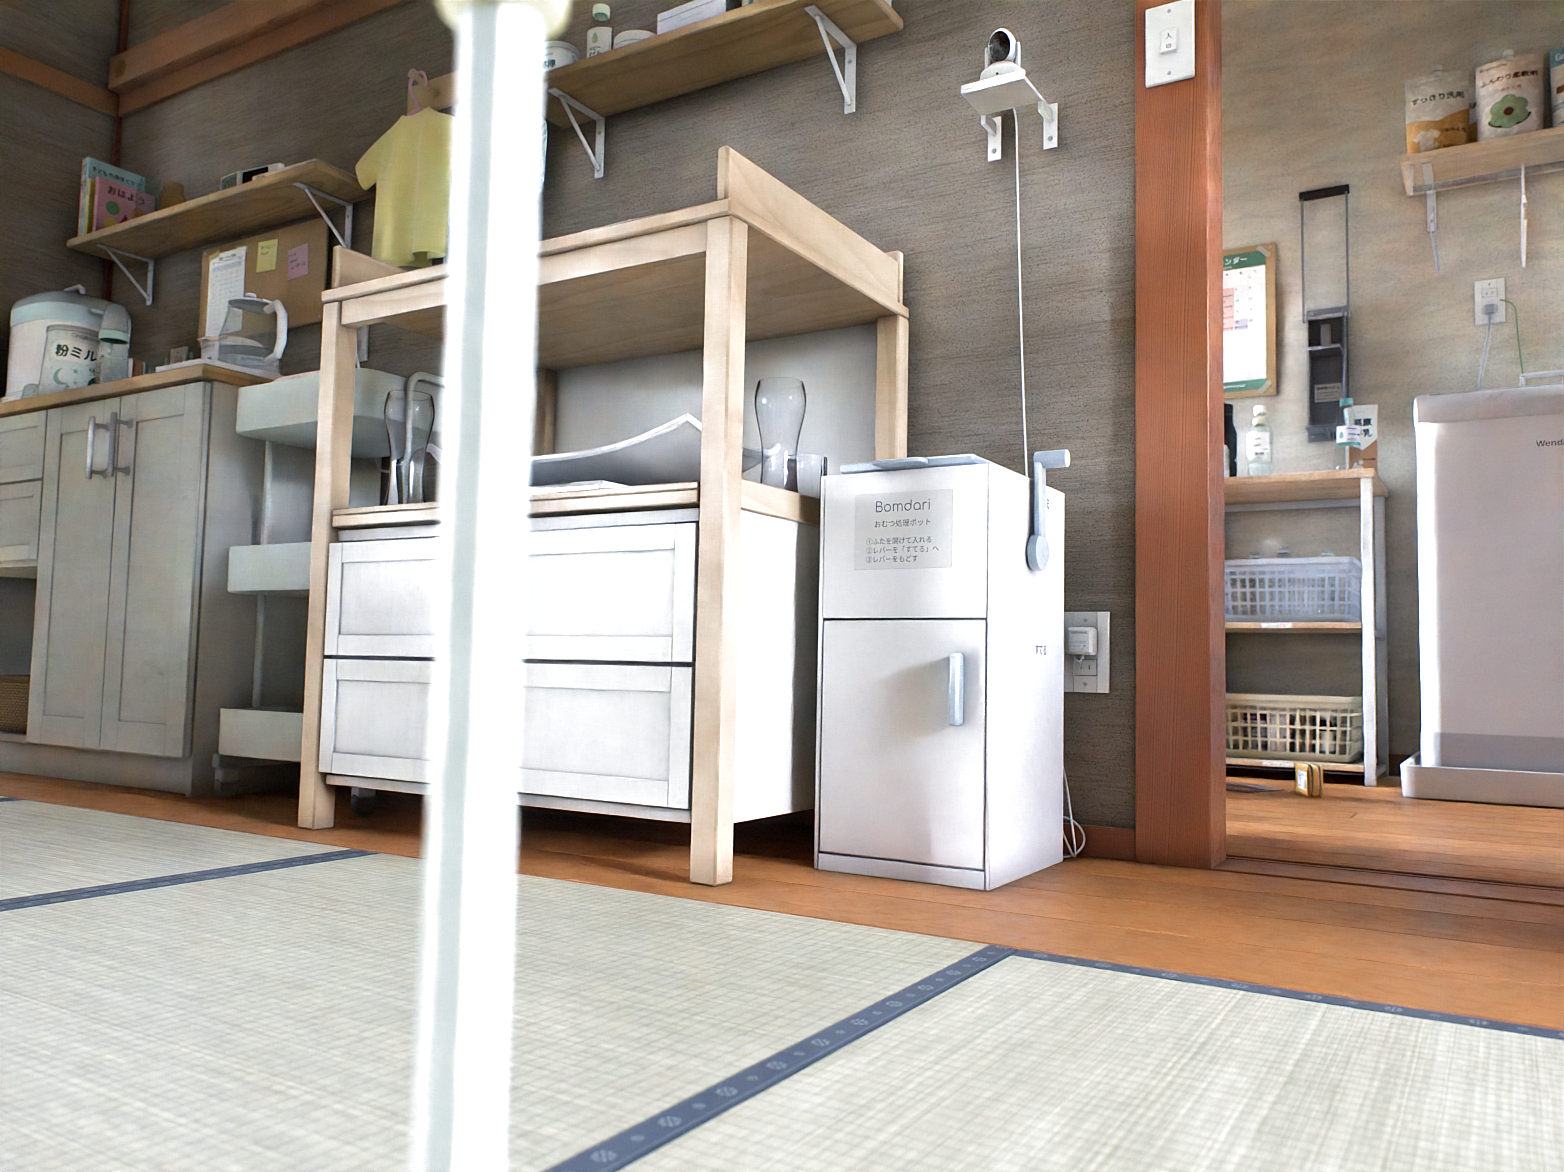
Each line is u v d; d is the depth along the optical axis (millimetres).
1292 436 3457
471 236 264
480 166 265
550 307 1907
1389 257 3355
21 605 3003
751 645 1535
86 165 3041
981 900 1386
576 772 1568
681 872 1530
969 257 1909
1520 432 2616
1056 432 1811
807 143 2089
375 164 2568
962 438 1893
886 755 1531
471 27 268
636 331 2035
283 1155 641
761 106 2148
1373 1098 763
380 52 2728
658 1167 636
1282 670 3426
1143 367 1733
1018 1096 753
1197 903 1396
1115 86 1801
